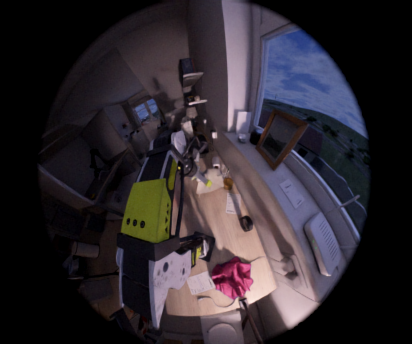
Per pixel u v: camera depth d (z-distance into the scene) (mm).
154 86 937
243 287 199
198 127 1489
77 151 538
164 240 68
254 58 169
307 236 100
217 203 539
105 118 722
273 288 146
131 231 63
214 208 520
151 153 135
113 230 1028
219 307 148
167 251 63
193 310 143
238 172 529
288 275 107
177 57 571
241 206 495
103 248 728
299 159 208
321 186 126
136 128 2508
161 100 1365
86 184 724
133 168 2149
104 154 1144
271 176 258
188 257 126
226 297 181
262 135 307
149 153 136
